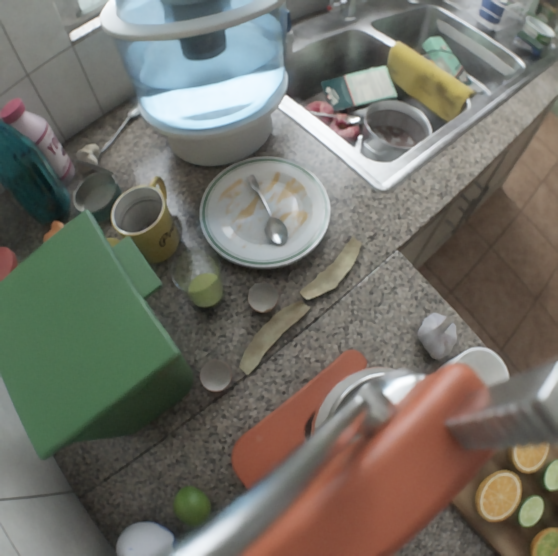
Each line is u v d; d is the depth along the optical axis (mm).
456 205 977
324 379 483
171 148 664
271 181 619
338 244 584
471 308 1462
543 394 82
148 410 421
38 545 279
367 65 910
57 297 345
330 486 144
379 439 152
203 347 529
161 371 320
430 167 640
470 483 418
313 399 473
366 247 580
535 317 1428
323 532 133
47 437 290
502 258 1546
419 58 766
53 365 317
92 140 699
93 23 553
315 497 143
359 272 565
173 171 651
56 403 303
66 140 703
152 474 459
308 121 685
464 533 402
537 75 782
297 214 594
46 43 500
